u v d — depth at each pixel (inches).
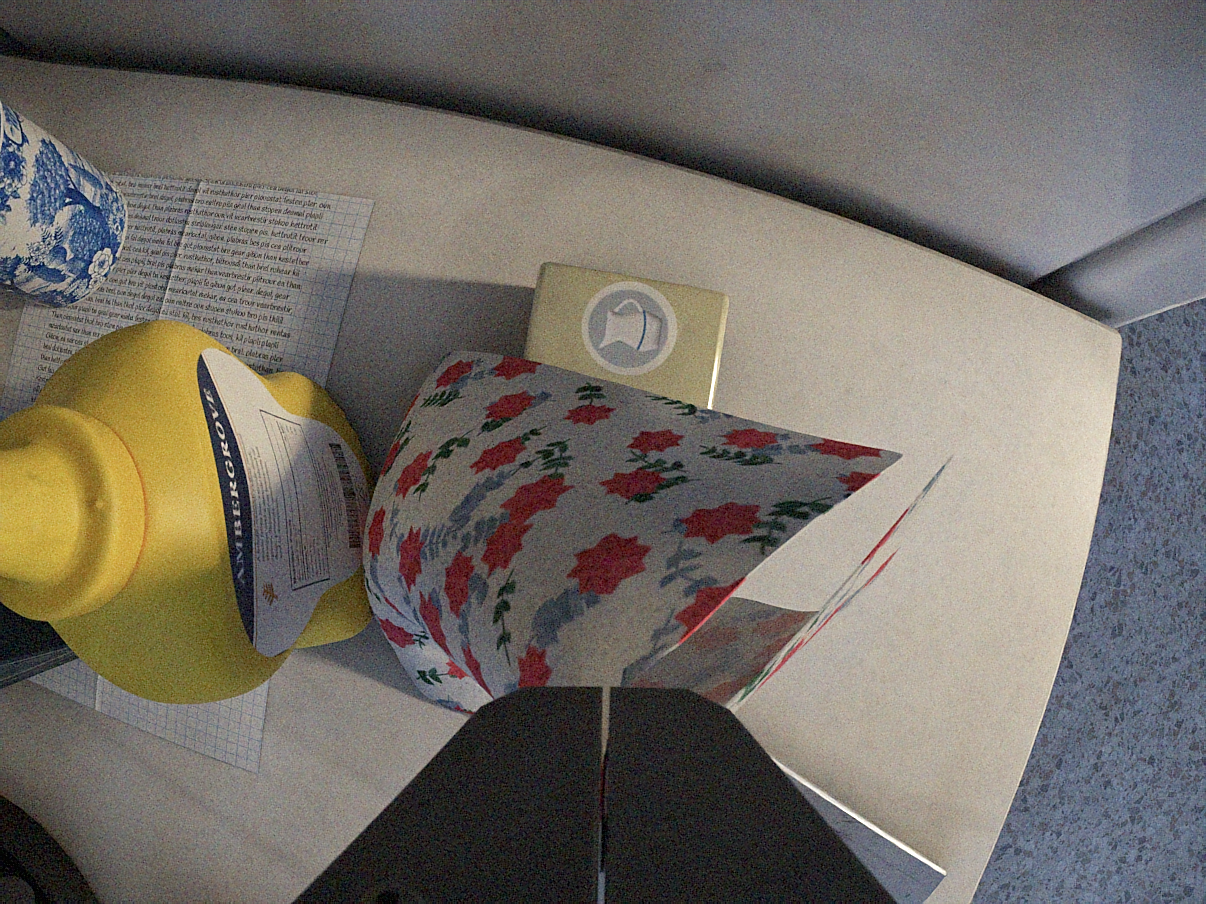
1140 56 5.88
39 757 11.07
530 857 2.69
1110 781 44.40
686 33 8.65
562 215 11.68
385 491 9.13
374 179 11.73
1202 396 46.34
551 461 7.32
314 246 11.64
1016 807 44.39
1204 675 44.88
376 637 11.25
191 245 11.65
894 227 12.21
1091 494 11.37
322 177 11.74
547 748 3.36
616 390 8.68
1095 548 45.62
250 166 11.77
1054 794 44.41
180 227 11.68
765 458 6.69
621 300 10.07
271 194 11.70
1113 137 7.25
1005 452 11.42
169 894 10.91
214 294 11.59
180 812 11.03
